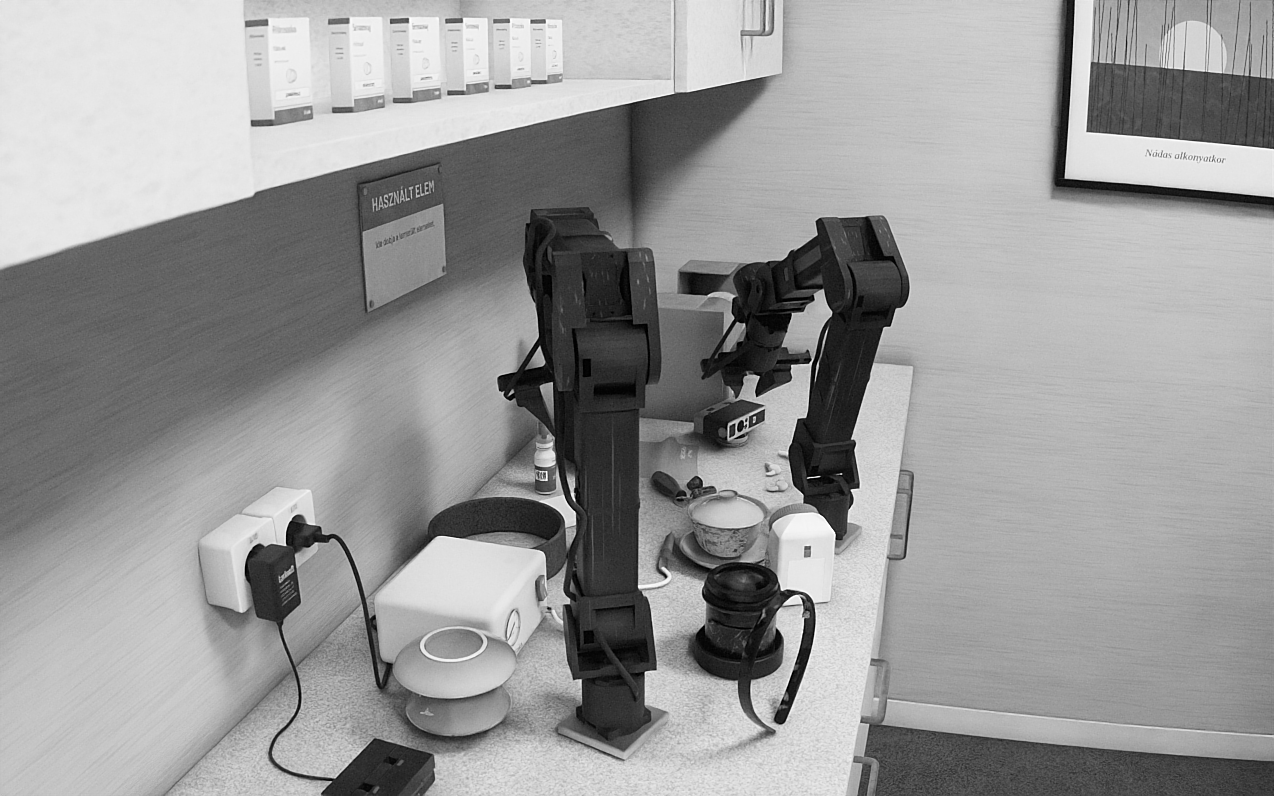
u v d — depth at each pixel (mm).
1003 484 2207
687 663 1153
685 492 1547
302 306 1107
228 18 469
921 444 2233
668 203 2234
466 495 1560
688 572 1351
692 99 2153
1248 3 1774
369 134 641
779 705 1052
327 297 1153
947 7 1957
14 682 743
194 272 930
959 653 2350
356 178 1187
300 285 1100
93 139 396
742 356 1611
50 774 780
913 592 2338
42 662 773
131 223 424
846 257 1240
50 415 772
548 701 1086
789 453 1426
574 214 1104
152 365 886
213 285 959
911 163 2068
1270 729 2184
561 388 918
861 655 1161
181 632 946
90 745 827
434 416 1437
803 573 1252
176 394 921
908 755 2337
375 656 1062
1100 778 2209
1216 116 1856
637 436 944
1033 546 2227
